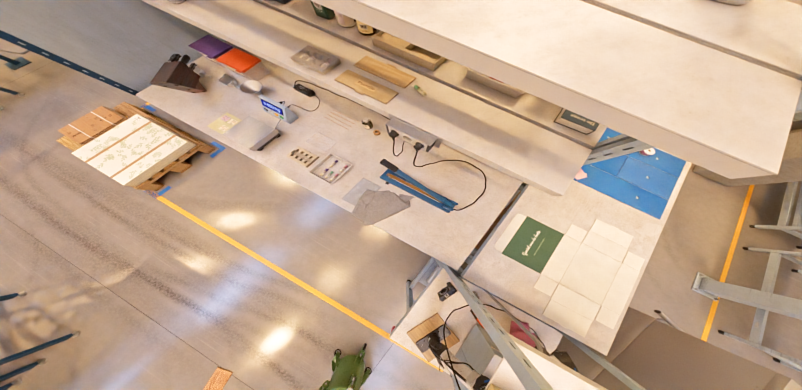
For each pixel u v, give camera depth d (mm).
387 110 603
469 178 966
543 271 848
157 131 1679
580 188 976
